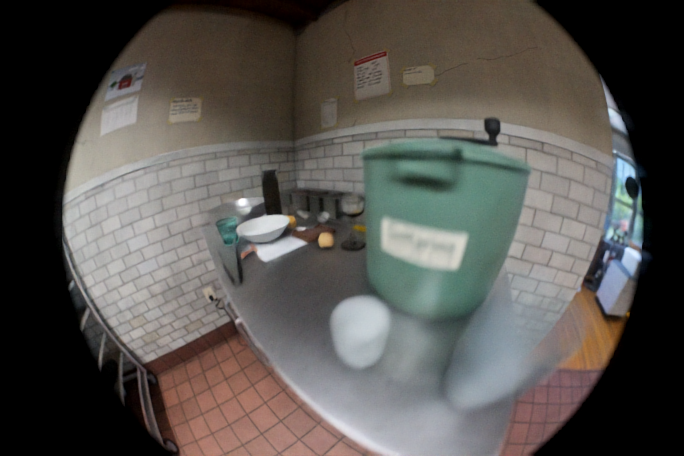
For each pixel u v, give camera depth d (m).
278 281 0.369
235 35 0.467
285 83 0.931
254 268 0.414
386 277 0.287
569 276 0.317
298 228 0.696
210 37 0.353
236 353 0.842
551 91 0.196
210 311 0.840
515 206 0.164
